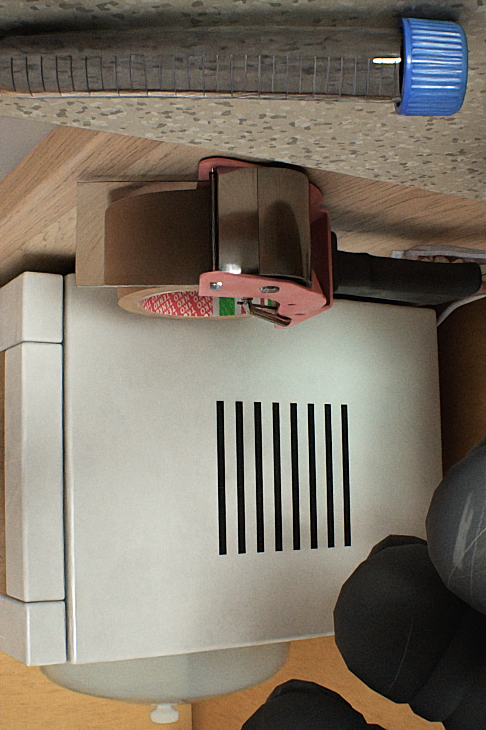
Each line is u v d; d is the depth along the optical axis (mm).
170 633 656
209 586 676
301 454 729
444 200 537
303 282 483
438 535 70
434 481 795
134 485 655
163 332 679
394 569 83
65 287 648
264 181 465
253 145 291
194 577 671
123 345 662
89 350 648
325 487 737
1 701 1126
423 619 79
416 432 790
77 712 1175
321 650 1007
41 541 616
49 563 617
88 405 644
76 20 205
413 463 785
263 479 709
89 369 647
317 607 722
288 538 715
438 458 800
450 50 197
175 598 661
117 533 644
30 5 197
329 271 539
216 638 674
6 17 201
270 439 716
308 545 723
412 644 79
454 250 659
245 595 690
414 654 79
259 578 698
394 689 81
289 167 477
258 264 459
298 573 716
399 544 89
